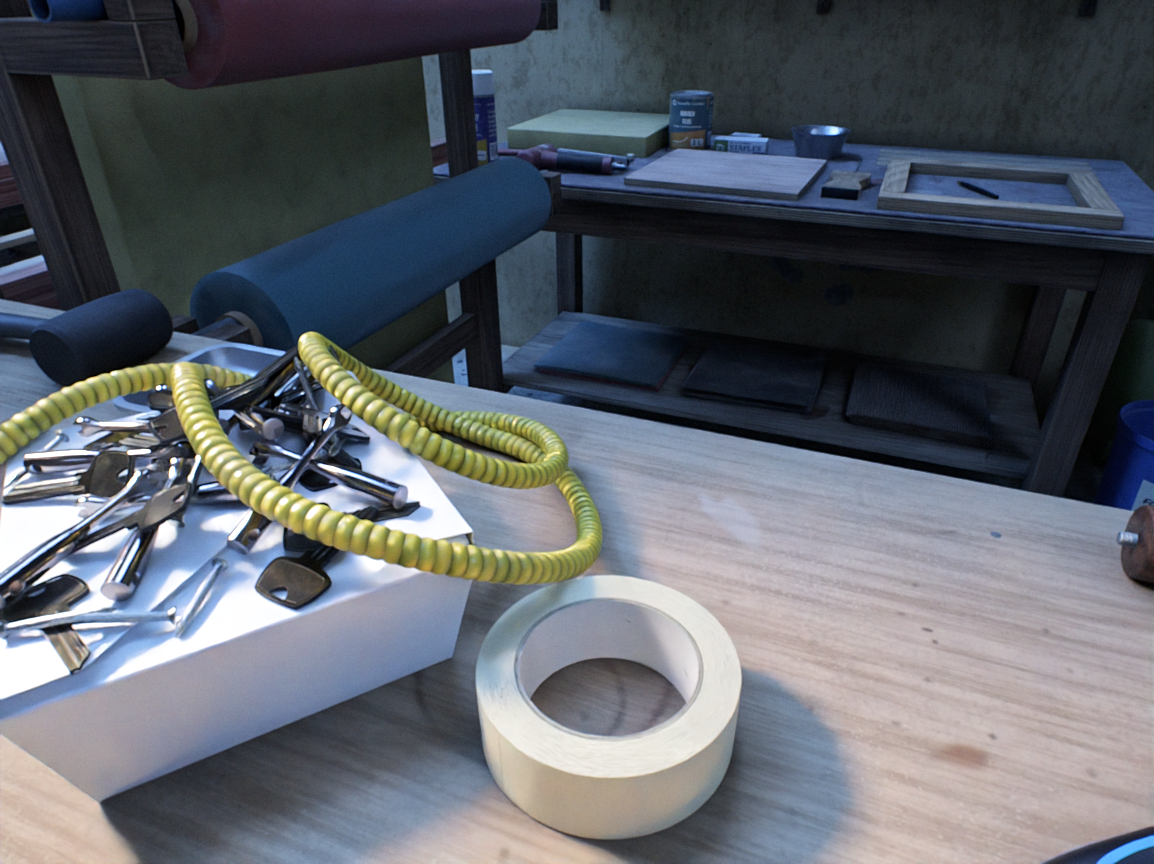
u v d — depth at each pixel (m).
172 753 0.321
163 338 0.686
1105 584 0.430
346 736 0.344
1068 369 1.489
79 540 0.328
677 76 2.137
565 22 2.179
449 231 1.139
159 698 0.298
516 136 1.962
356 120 1.256
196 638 0.299
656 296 2.471
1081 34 1.774
